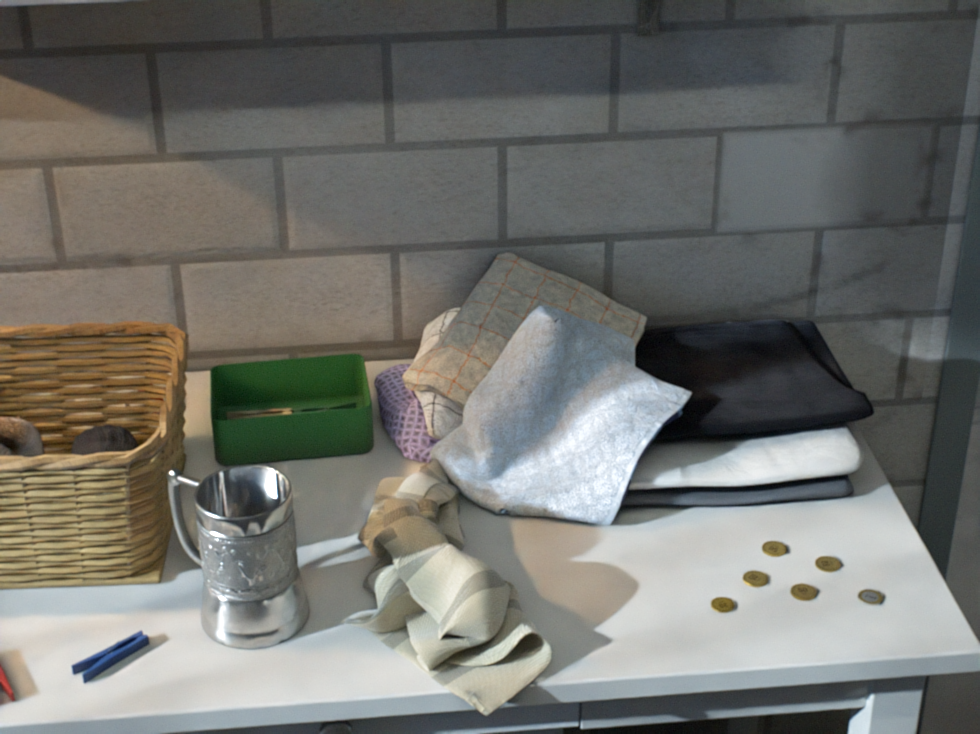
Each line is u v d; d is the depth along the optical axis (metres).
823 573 1.553
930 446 2.072
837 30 1.781
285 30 1.718
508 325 1.771
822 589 1.532
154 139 1.763
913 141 1.857
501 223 1.856
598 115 1.802
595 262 1.894
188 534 1.504
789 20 1.770
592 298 1.829
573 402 1.692
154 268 1.840
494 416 1.675
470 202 1.839
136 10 1.691
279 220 1.826
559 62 1.767
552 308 1.752
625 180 1.845
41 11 1.681
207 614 1.470
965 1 1.780
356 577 1.554
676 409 1.657
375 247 1.855
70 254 1.821
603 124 1.808
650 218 1.872
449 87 1.768
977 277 1.950
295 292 1.873
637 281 1.912
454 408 1.733
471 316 1.782
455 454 1.667
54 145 1.755
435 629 1.456
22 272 1.825
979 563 2.977
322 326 1.899
